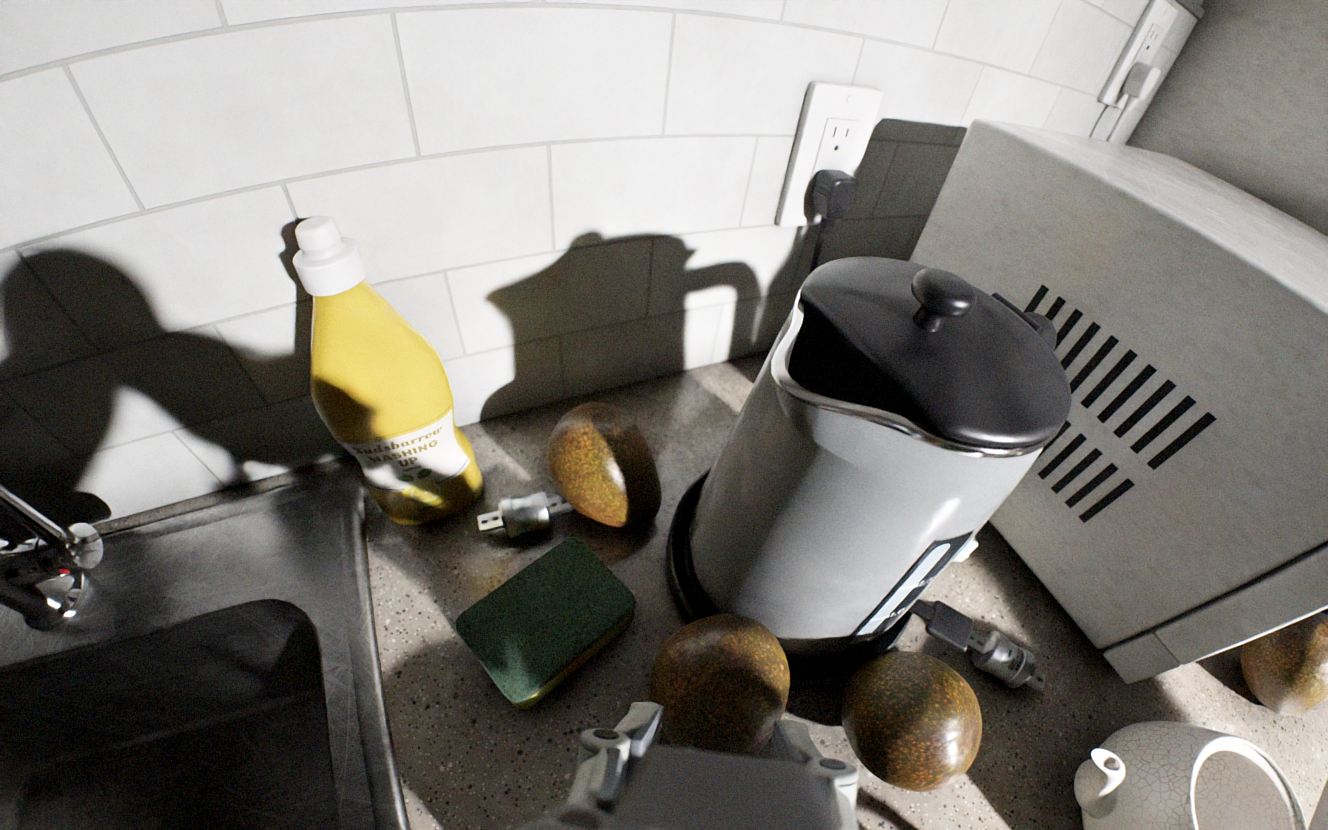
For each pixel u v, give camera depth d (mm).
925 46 301
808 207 369
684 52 251
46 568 210
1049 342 219
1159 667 245
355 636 269
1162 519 236
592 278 347
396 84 204
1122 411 248
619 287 363
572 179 284
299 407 312
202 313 235
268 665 325
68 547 216
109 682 257
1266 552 185
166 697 297
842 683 283
